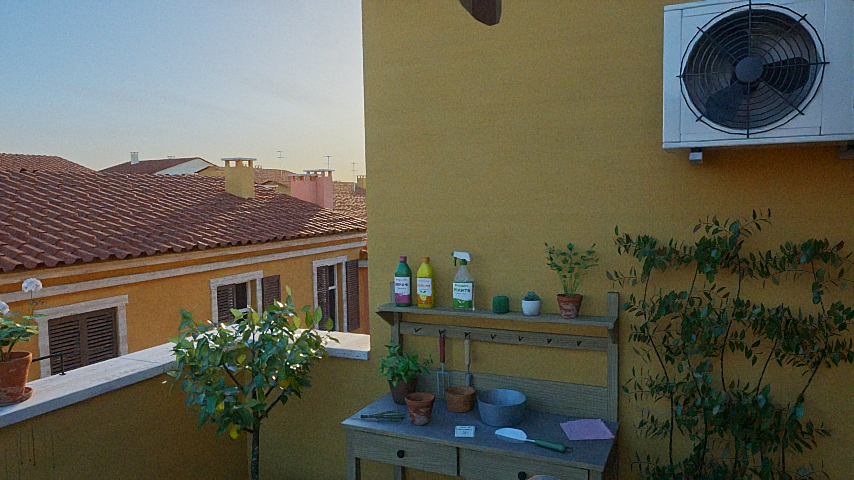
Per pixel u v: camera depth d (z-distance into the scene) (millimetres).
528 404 2784
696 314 2389
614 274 2615
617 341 2583
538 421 2632
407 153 2986
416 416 2600
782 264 2285
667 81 2142
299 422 3384
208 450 3280
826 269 2290
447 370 2943
